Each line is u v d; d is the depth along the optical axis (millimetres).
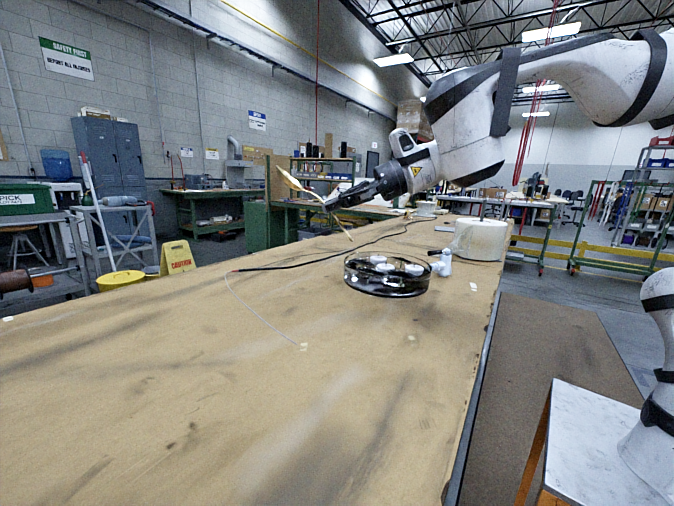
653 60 368
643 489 512
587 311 2902
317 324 701
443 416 446
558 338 2368
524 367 1976
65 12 3575
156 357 553
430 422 434
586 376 1912
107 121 3752
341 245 1492
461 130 444
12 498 312
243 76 5835
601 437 614
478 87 424
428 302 854
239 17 5521
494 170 464
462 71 425
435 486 344
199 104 5172
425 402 472
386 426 423
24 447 368
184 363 540
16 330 620
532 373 1917
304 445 388
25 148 3497
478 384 1798
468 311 807
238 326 676
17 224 1725
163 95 4673
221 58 5375
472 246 1346
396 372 541
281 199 3823
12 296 2134
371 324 712
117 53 4078
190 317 706
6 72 3263
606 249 4094
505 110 430
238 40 5304
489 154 448
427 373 543
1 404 431
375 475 353
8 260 3346
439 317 764
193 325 671
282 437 398
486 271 1172
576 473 535
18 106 3399
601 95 406
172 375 507
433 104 451
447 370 554
